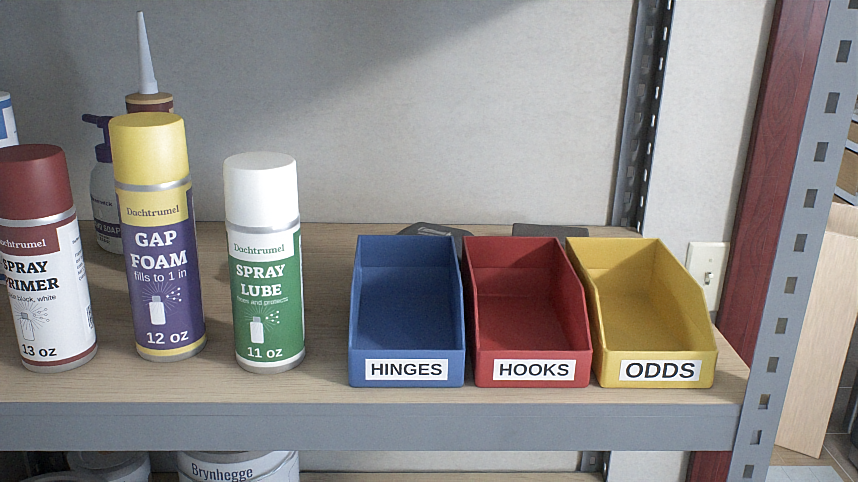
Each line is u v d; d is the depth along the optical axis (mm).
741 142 1064
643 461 1267
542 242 843
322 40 994
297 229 677
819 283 2642
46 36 981
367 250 840
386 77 1014
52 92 1008
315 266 937
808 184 599
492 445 686
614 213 1089
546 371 687
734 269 1117
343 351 748
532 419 677
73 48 988
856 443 2766
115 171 662
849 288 2593
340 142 1046
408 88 1021
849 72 566
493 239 840
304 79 1012
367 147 1050
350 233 1043
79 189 1059
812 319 2693
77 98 1012
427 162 1060
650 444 692
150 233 671
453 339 769
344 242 1012
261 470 1006
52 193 649
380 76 1014
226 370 711
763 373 664
